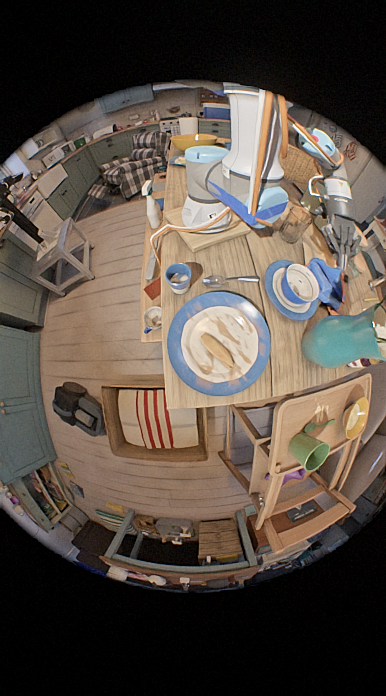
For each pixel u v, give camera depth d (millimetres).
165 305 329
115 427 912
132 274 1166
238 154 97
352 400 280
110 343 1087
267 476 396
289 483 397
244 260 342
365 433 287
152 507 843
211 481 897
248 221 186
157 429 884
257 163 81
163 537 583
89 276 1119
